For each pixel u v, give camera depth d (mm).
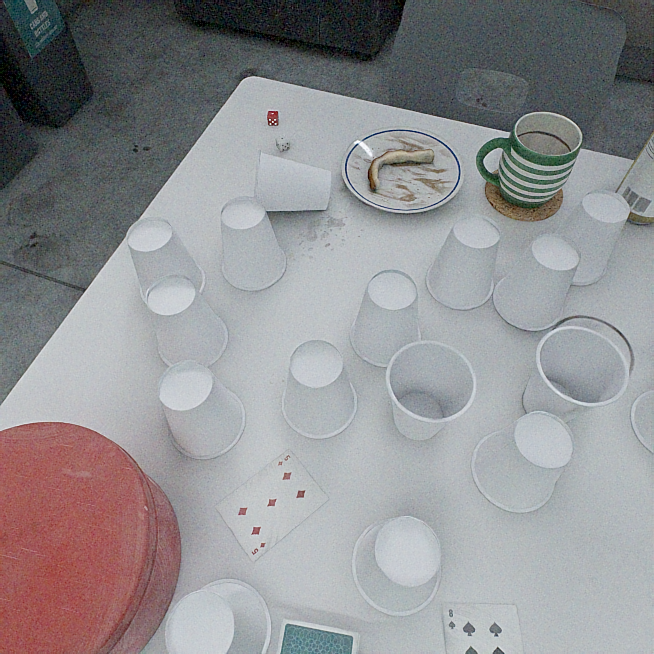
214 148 752
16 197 1731
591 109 900
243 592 428
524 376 556
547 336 475
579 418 531
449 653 429
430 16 896
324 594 454
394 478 504
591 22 827
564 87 901
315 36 2016
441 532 478
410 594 393
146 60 2112
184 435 486
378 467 510
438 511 488
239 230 551
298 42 2153
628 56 1926
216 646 362
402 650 432
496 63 920
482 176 661
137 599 373
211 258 648
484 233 548
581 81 883
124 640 385
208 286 626
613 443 517
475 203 685
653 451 509
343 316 600
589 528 477
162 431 534
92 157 1823
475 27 893
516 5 855
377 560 383
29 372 572
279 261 620
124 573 371
